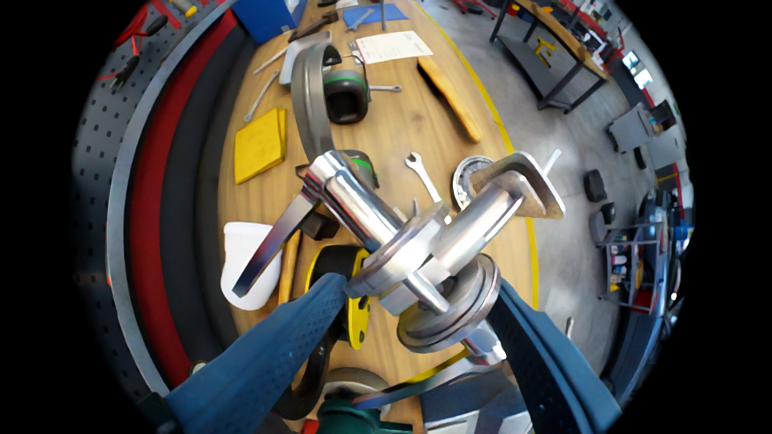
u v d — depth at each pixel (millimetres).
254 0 219
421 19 387
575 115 1202
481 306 58
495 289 61
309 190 92
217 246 323
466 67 1348
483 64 1348
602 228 950
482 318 56
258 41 419
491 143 312
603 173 1080
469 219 78
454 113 325
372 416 170
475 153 311
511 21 1518
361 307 155
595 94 1219
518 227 287
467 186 280
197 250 258
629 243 522
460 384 215
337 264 179
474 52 1381
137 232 118
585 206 1076
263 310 301
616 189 1023
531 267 1078
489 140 313
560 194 1124
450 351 266
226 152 360
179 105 201
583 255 1019
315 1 482
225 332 261
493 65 1342
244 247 211
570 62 1338
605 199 1026
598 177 1009
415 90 339
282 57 398
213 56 257
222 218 335
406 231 76
